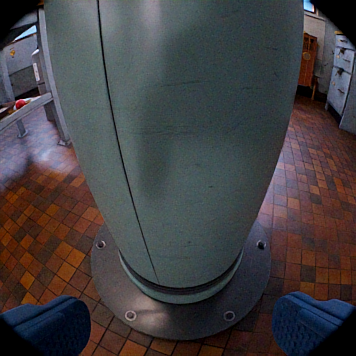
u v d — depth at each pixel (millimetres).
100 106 114
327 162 816
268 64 96
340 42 884
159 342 336
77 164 854
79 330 59
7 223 583
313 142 961
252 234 506
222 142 126
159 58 88
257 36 82
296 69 116
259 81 102
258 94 109
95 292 431
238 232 230
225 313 349
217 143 126
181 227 185
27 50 1821
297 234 537
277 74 104
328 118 1284
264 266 430
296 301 56
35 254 499
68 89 118
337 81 1103
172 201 160
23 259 478
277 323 62
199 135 120
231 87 101
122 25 76
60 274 460
